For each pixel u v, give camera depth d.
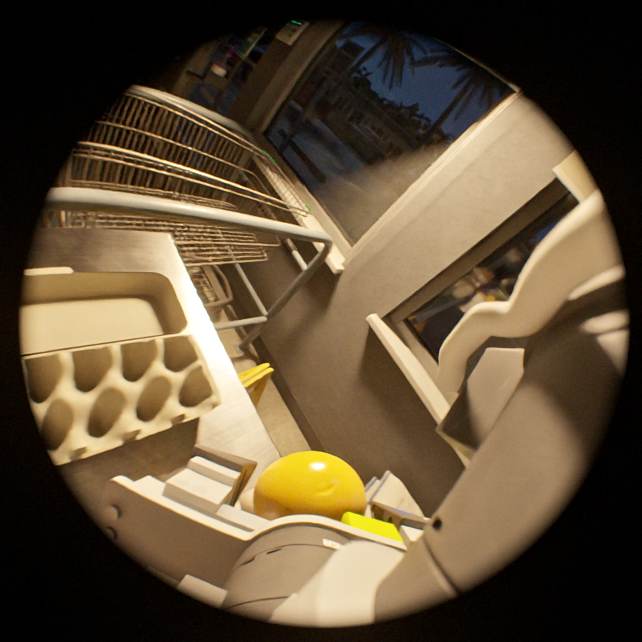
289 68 1.237
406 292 1.017
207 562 0.079
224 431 0.327
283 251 1.359
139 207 0.474
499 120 0.741
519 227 0.824
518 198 0.757
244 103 1.387
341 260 1.200
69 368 0.229
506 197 0.777
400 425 1.107
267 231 0.756
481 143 0.789
